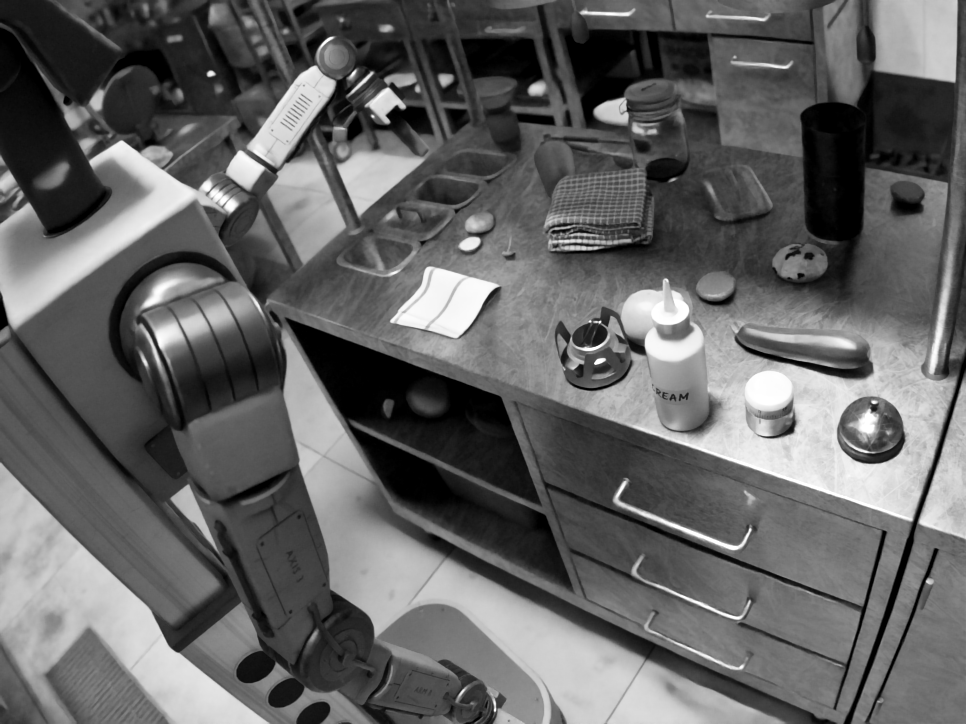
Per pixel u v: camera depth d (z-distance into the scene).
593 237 1.256
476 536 1.728
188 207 0.593
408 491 1.883
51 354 0.558
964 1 0.575
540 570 1.616
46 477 0.667
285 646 0.662
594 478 1.148
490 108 1.611
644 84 1.309
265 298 2.719
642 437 0.983
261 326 0.548
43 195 0.606
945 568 0.781
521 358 1.135
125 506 0.738
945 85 2.253
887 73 2.372
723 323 1.073
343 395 1.653
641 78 3.249
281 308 1.440
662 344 0.873
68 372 0.573
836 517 0.848
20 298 0.556
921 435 0.836
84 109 2.674
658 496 1.070
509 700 1.341
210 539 2.194
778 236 1.180
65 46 0.515
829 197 1.076
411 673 0.833
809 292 1.069
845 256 1.102
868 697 1.099
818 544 0.908
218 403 0.537
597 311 1.166
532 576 1.627
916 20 2.434
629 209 1.237
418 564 1.942
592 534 1.292
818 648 1.088
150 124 2.449
